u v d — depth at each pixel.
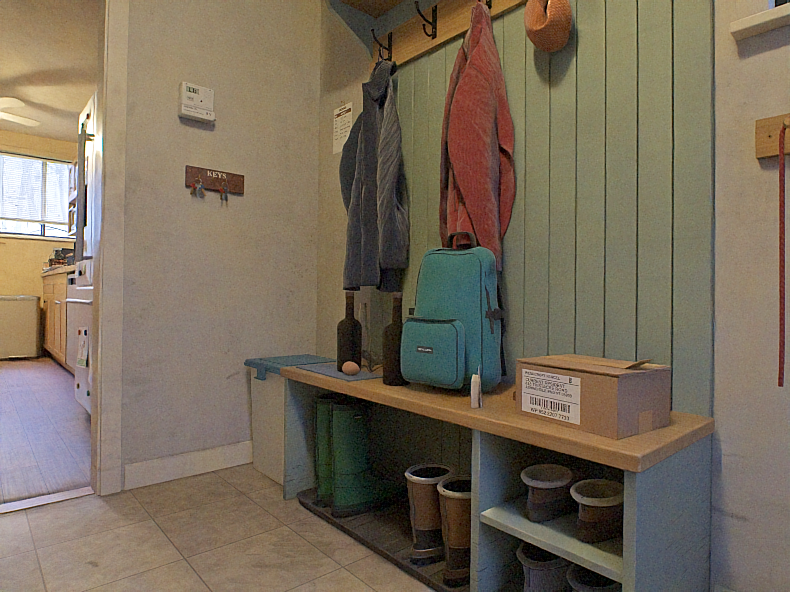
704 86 1.078
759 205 1.018
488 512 1.067
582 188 1.293
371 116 1.771
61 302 4.376
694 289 1.089
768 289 1.005
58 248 5.325
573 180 1.313
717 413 1.071
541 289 1.382
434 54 1.712
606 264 1.242
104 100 1.724
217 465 1.982
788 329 0.979
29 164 5.339
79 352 2.692
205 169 1.945
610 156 1.237
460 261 1.303
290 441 1.708
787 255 0.982
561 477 1.096
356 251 1.794
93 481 1.757
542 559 1.109
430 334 1.261
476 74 1.408
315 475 1.775
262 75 2.122
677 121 1.120
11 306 4.981
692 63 1.097
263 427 1.931
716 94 1.080
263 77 2.125
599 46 1.262
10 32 3.221
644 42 1.177
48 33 3.235
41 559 1.293
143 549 1.356
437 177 1.694
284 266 2.195
